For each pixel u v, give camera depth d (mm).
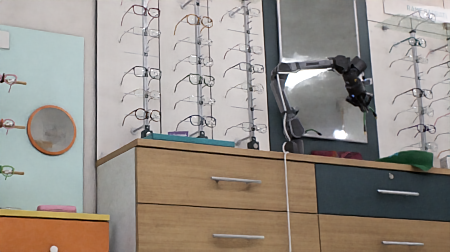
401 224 3008
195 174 2659
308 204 2837
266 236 2727
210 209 2653
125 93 2960
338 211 2889
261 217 2736
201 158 2684
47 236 2507
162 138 2647
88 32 3083
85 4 3106
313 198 2853
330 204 2880
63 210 2723
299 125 3047
